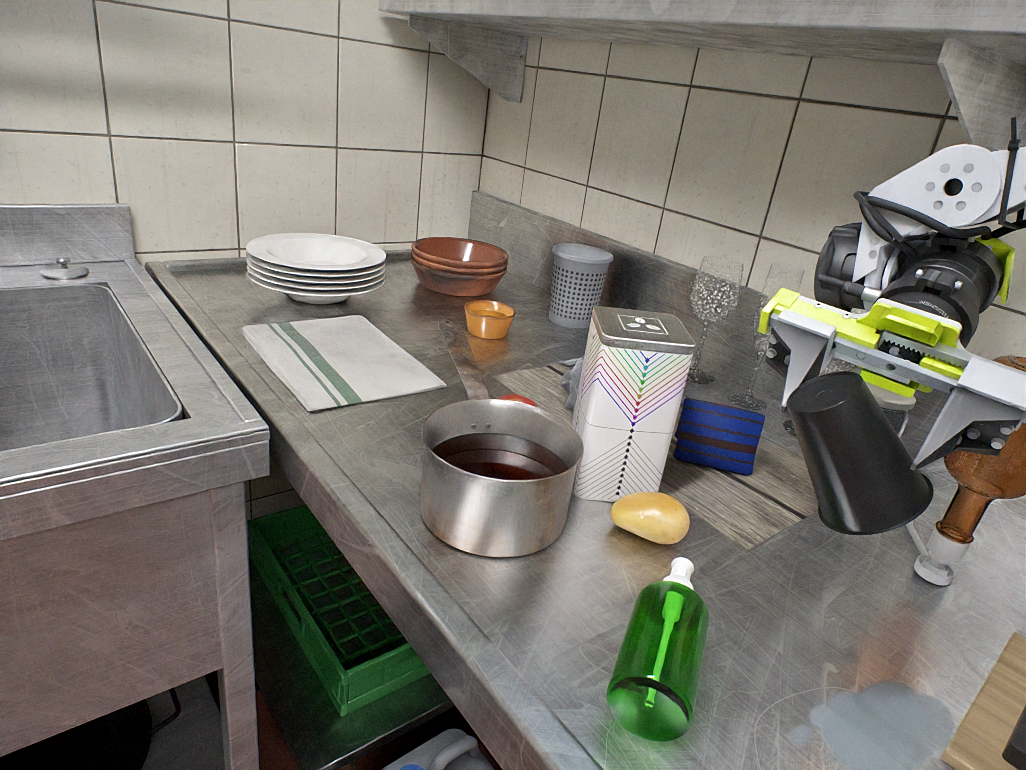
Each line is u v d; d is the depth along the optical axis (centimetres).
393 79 137.6
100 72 107.7
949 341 43.4
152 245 122.6
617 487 72.3
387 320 115.1
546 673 50.8
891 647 58.3
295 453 72.3
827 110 94.1
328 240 126.4
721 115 107.3
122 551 72.0
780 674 53.8
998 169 43.7
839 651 57.0
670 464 82.3
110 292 104.8
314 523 158.4
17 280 104.2
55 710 74.9
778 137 100.4
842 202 94.6
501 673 48.6
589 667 51.9
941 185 46.1
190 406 76.1
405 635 57.2
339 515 64.9
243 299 115.2
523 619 55.6
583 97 130.0
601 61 124.9
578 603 58.2
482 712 48.6
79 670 74.7
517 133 147.0
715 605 60.3
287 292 109.5
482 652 50.1
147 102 113.2
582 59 128.6
